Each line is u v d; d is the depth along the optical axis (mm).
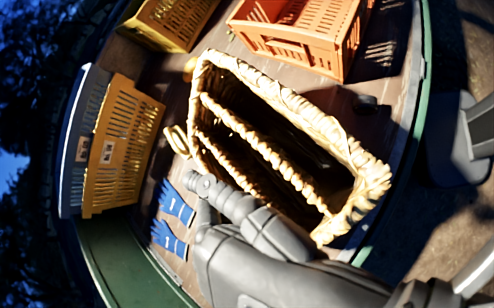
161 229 632
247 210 79
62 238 6133
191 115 376
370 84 360
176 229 605
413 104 297
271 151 263
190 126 393
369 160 143
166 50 782
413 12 280
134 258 584
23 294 1517
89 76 405
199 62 298
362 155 146
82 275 3341
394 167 311
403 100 312
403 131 308
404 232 650
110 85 476
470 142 351
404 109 309
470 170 349
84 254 443
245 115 483
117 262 514
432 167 473
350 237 338
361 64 374
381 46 345
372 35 359
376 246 720
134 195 735
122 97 551
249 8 411
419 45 281
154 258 641
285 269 52
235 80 372
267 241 62
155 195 672
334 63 327
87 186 502
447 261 432
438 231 527
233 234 72
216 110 319
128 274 492
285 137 437
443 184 431
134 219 762
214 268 62
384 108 338
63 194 426
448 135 437
